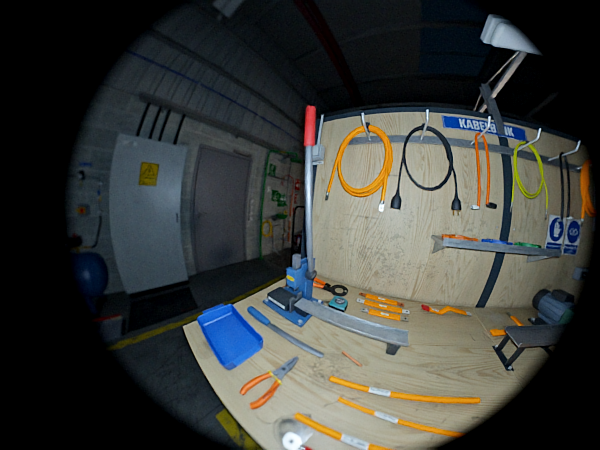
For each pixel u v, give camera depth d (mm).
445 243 338
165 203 865
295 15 951
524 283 211
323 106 4167
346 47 1795
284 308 388
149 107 507
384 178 451
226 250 1870
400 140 514
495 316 230
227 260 1882
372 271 588
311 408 93
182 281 1026
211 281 1342
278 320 348
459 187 414
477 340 176
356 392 131
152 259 708
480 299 327
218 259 1729
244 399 81
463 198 406
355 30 1300
